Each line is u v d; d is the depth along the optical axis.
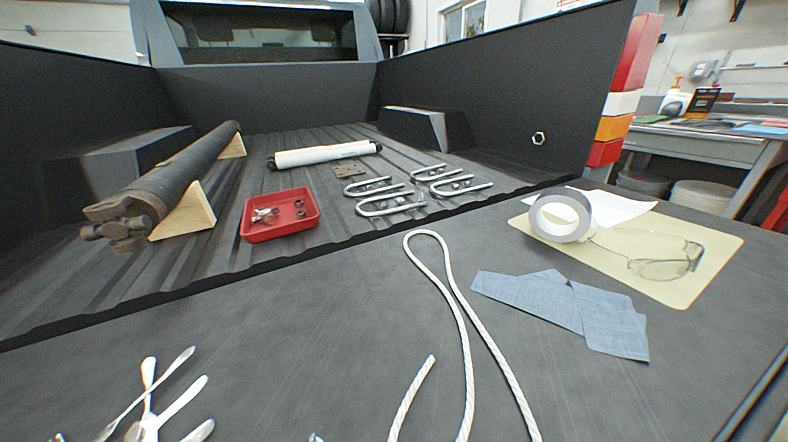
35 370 0.337
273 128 2.107
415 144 1.422
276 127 2.114
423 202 0.709
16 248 0.640
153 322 0.398
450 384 0.294
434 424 0.261
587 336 0.335
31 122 0.764
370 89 2.317
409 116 1.465
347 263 0.504
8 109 0.709
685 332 0.336
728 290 0.394
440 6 3.915
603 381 0.288
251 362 0.331
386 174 0.982
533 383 0.290
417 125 1.403
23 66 0.785
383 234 0.634
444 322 0.369
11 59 0.754
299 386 0.301
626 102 0.750
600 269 0.448
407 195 0.790
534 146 1.012
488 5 3.111
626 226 0.565
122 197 0.445
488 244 0.536
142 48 1.658
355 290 0.437
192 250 0.588
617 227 0.564
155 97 1.581
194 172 0.706
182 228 0.640
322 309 0.403
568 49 0.813
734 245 0.487
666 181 1.713
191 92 1.793
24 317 0.430
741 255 0.463
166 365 0.333
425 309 0.392
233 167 1.212
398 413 0.264
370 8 4.296
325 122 2.266
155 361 0.332
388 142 1.509
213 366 0.329
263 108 2.019
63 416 0.286
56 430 0.274
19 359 0.353
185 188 0.627
